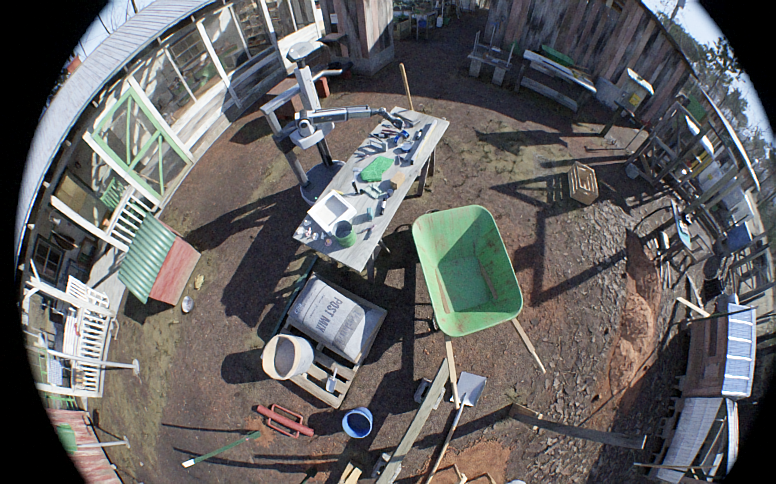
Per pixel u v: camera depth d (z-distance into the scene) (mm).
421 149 1850
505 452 1628
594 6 1977
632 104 2244
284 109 2943
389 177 1759
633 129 3592
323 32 5007
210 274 2275
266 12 2306
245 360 1952
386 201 1681
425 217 1775
